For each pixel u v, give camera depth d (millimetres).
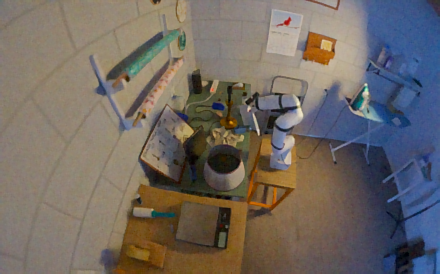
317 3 894
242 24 1209
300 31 1154
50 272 173
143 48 676
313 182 1759
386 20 734
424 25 473
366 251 1129
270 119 1956
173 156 991
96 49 393
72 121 361
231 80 1707
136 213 674
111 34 439
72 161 370
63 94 308
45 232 217
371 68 1196
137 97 722
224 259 601
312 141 2148
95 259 404
